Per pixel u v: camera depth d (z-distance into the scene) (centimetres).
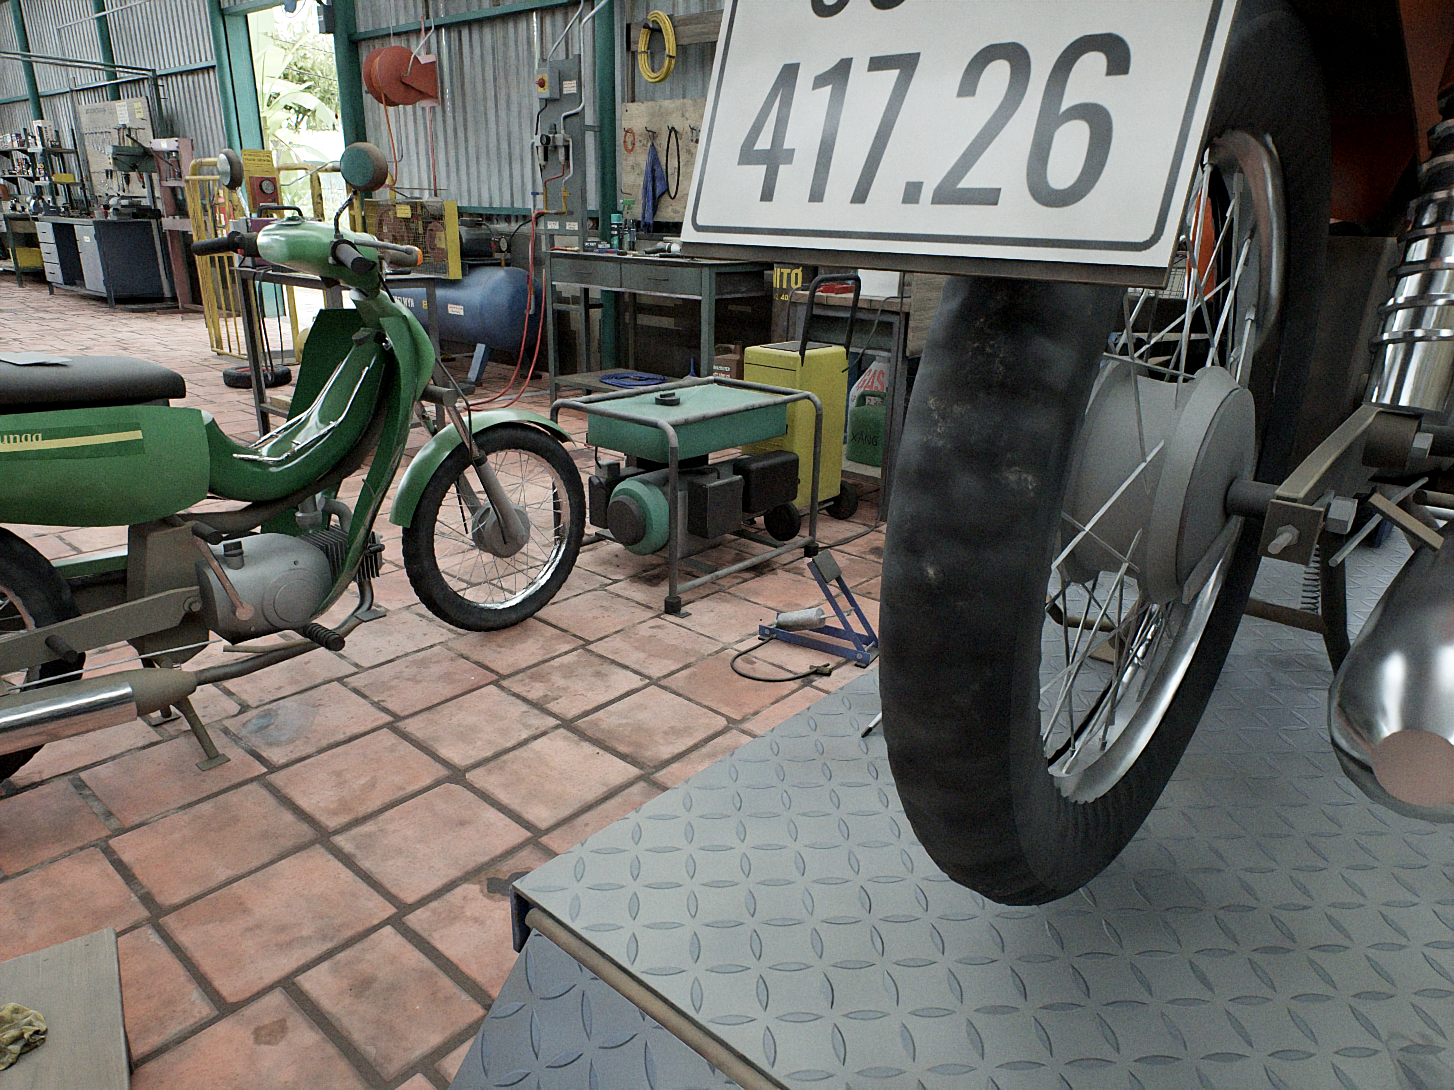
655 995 61.1
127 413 162.5
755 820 78.3
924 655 42.3
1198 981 62.9
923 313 326.0
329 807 176.2
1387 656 42.1
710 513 271.7
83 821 170.3
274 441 196.6
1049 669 106.3
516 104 619.7
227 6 835.6
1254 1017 60.1
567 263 507.0
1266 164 60.3
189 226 867.8
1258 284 69.1
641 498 272.5
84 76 1088.9
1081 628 64.9
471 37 635.8
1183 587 55.9
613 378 533.7
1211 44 25.9
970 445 39.0
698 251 37.6
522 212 630.2
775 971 62.7
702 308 452.0
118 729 200.1
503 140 636.8
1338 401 85.9
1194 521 54.9
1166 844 76.8
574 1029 62.2
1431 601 47.6
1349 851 76.5
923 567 41.1
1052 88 28.7
